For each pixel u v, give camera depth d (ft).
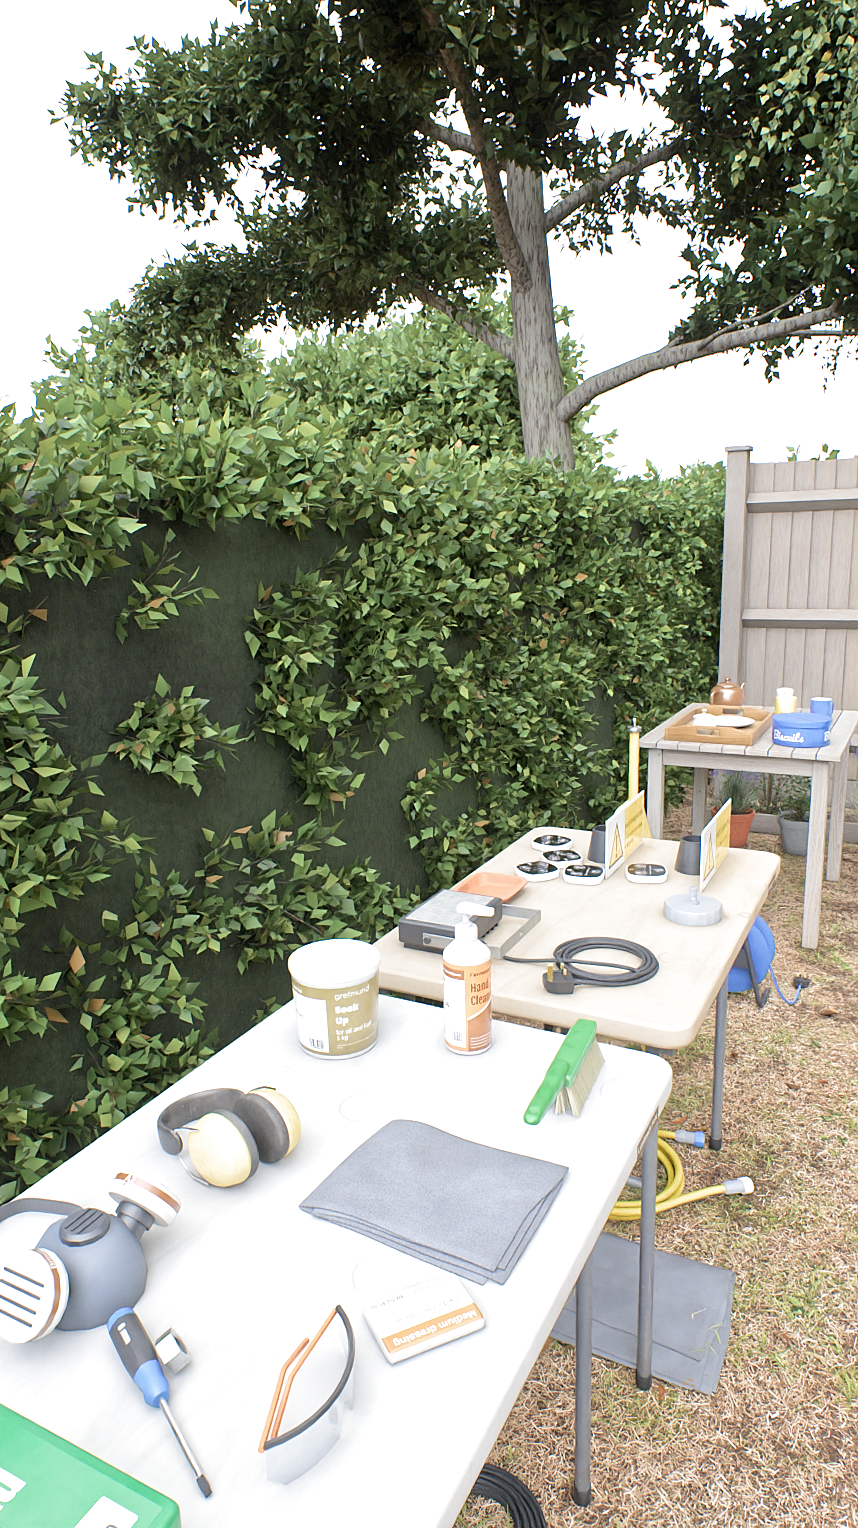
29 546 5.020
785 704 12.530
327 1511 2.454
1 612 4.835
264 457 6.005
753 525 16.945
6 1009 4.683
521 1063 4.515
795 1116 8.215
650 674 14.774
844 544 16.324
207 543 6.213
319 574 7.341
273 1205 3.596
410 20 20.808
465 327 28.453
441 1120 4.091
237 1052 4.690
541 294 26.412
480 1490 5.014
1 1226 3.528
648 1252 5.407
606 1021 4.946
